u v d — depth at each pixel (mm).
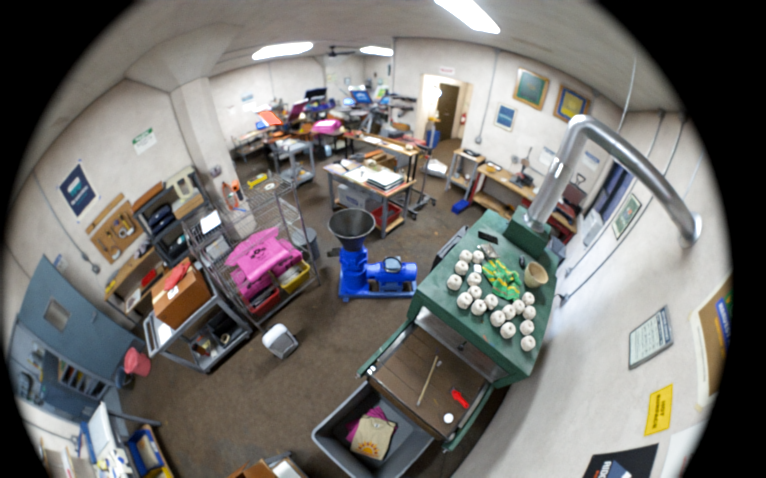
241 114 4364
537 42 612
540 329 928
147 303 2146
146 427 1152
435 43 1907
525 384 1493
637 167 295
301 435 1568
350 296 2360
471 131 2885
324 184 3800
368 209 2919
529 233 1168
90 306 980
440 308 1036
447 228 3072
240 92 3796
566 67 757
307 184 3828
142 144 1081
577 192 1849
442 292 1070
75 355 729
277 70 3973
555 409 868
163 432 1318
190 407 1572
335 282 2500
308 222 3132
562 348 1247
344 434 1586
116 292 1594
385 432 1549
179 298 1180
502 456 1001
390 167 3277
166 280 1234
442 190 3730
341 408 1316
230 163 2161
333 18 1156
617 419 336
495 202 3208
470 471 1166
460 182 3403
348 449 1502
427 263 2667
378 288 2453
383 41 2597
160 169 1471
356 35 2100
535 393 1236
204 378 1783
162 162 1441
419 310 1195
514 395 1545
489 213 1560
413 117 3452
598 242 1313
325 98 5898
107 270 1367
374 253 2756
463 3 453
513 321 964
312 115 5540
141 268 1862
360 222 1888
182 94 1024
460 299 994
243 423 1575
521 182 2613
